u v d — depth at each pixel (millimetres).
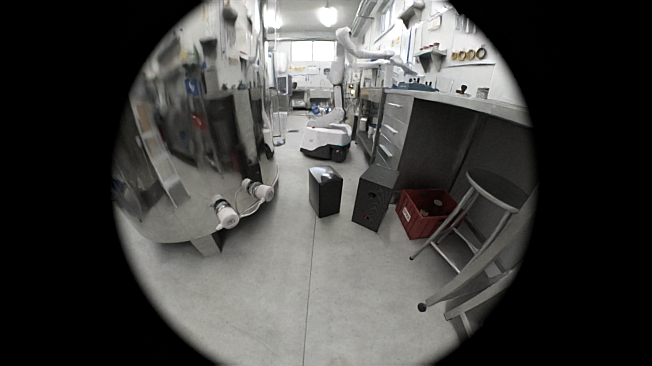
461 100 423
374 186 856
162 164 440
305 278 722
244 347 413
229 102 567
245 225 998
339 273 752
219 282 639
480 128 794
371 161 1625
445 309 532
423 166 1021
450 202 984
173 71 345
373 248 888
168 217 532
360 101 2161
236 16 424
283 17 3408
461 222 863
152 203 470
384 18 2653
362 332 500
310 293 655
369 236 968
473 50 688
